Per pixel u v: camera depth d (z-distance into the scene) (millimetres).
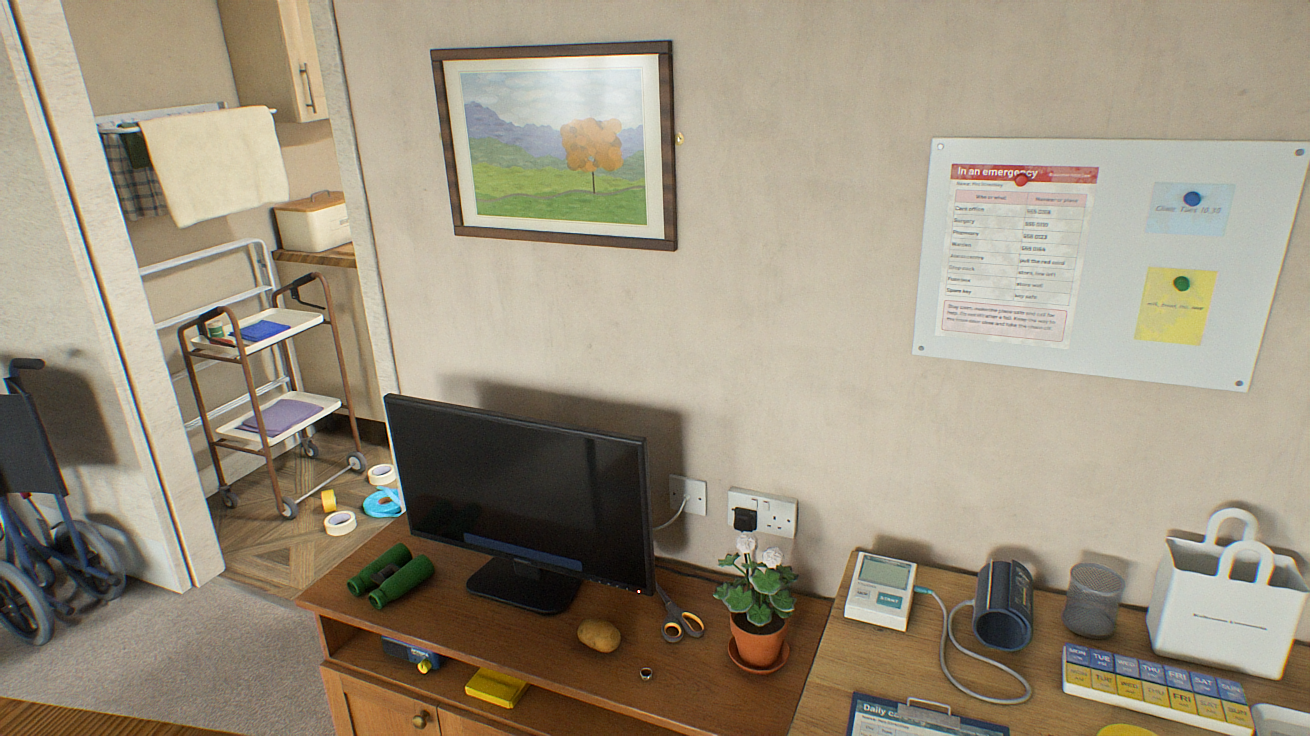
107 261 2376
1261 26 1087
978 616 1348
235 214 3329
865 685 1297
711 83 1422
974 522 1521
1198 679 1245
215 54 3161
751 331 1567
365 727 1890
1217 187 1166
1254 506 1309
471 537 1799
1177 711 1198
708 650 1579
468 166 1689
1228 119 1139
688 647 1589
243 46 3164
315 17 1703
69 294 2382
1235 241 1181
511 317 1798
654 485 1805
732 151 1452
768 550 1457
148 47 2919
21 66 2127
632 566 1632
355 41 1701
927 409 1478
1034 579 1513
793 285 1497
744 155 1445
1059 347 1335
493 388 1898
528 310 1772
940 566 1584
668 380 1688
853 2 1282
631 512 1576
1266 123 1123
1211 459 1310
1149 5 1129
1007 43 1216
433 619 1697
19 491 2397
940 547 1569
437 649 1629
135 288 2463
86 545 2684
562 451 1588
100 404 2532
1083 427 1375
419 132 1718
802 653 1561
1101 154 1211
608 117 1519
